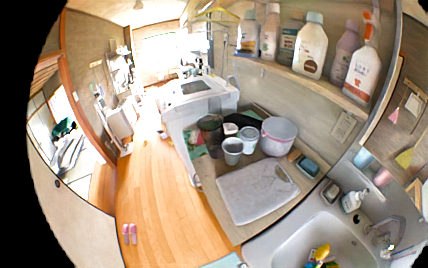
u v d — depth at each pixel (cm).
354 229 25.5
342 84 27.7
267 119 62.2
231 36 82.5
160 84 381.5
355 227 26.1
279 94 64.5
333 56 32.2
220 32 94.4
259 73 72.4
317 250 29.8
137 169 122.1
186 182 121.8
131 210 79.4
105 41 89.3
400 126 10.7
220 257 65.6
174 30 308.4
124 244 45.3
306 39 25.8
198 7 65.9
